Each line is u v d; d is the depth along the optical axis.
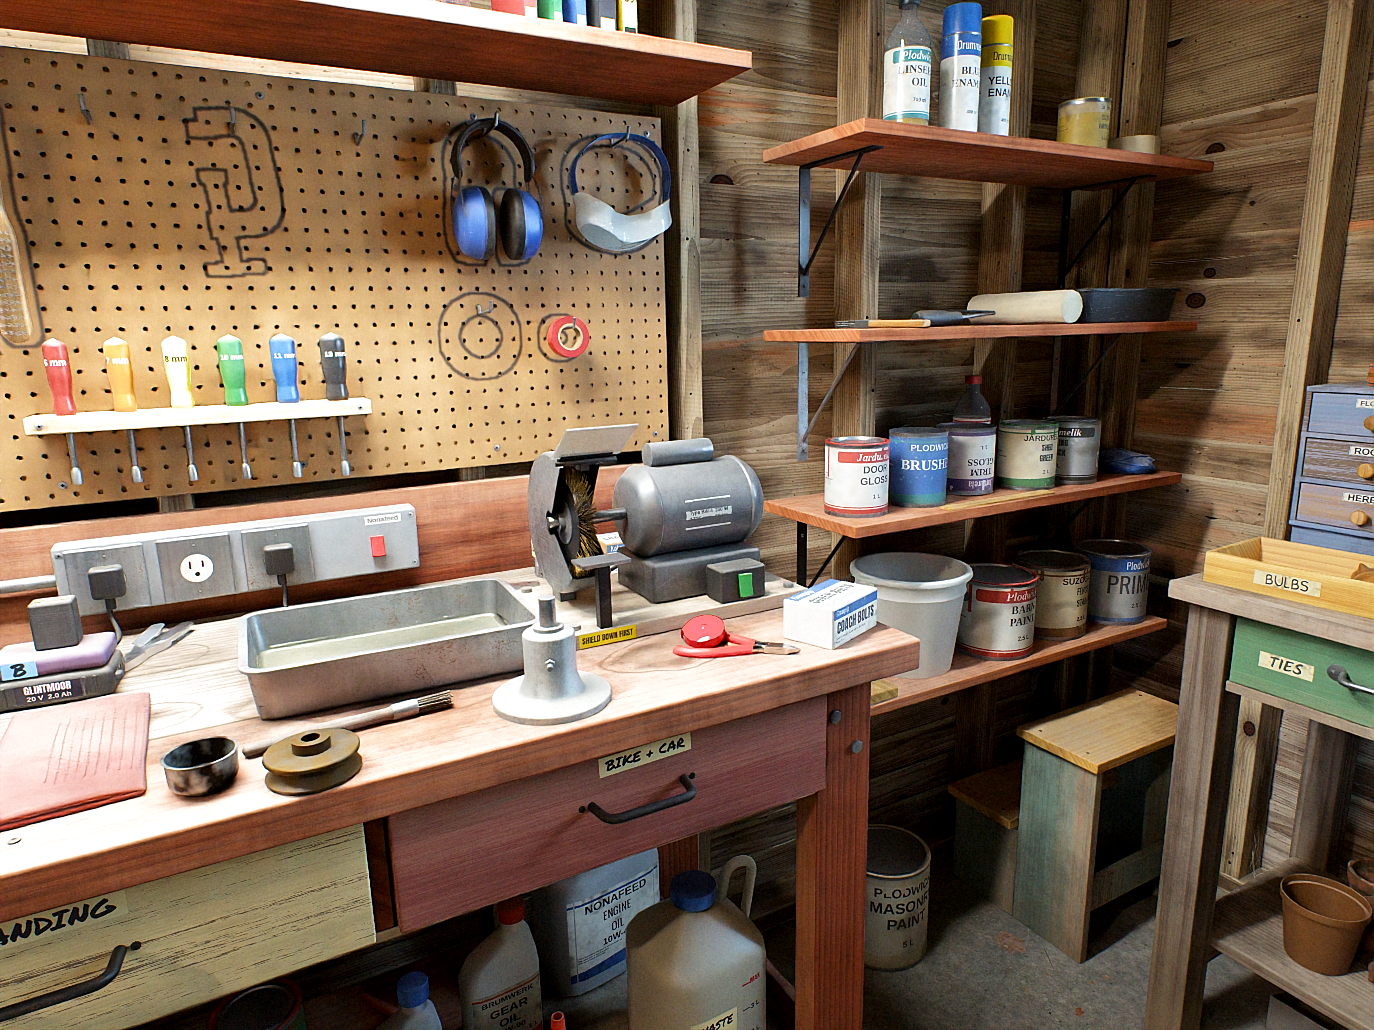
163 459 1.130
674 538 1.139
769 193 1.642
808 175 1.564
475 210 1.193
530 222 1.230
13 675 0.890
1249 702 1.850
